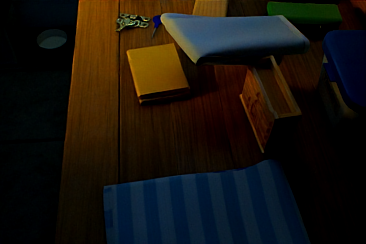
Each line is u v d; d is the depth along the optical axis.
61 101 1.861
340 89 0.608
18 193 1.569
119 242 0.544
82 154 0.637
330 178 0.628
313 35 0.839
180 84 0.705
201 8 0.802
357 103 0.577
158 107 0.703
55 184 1.599
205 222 0.569
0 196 1.558
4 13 1.805
